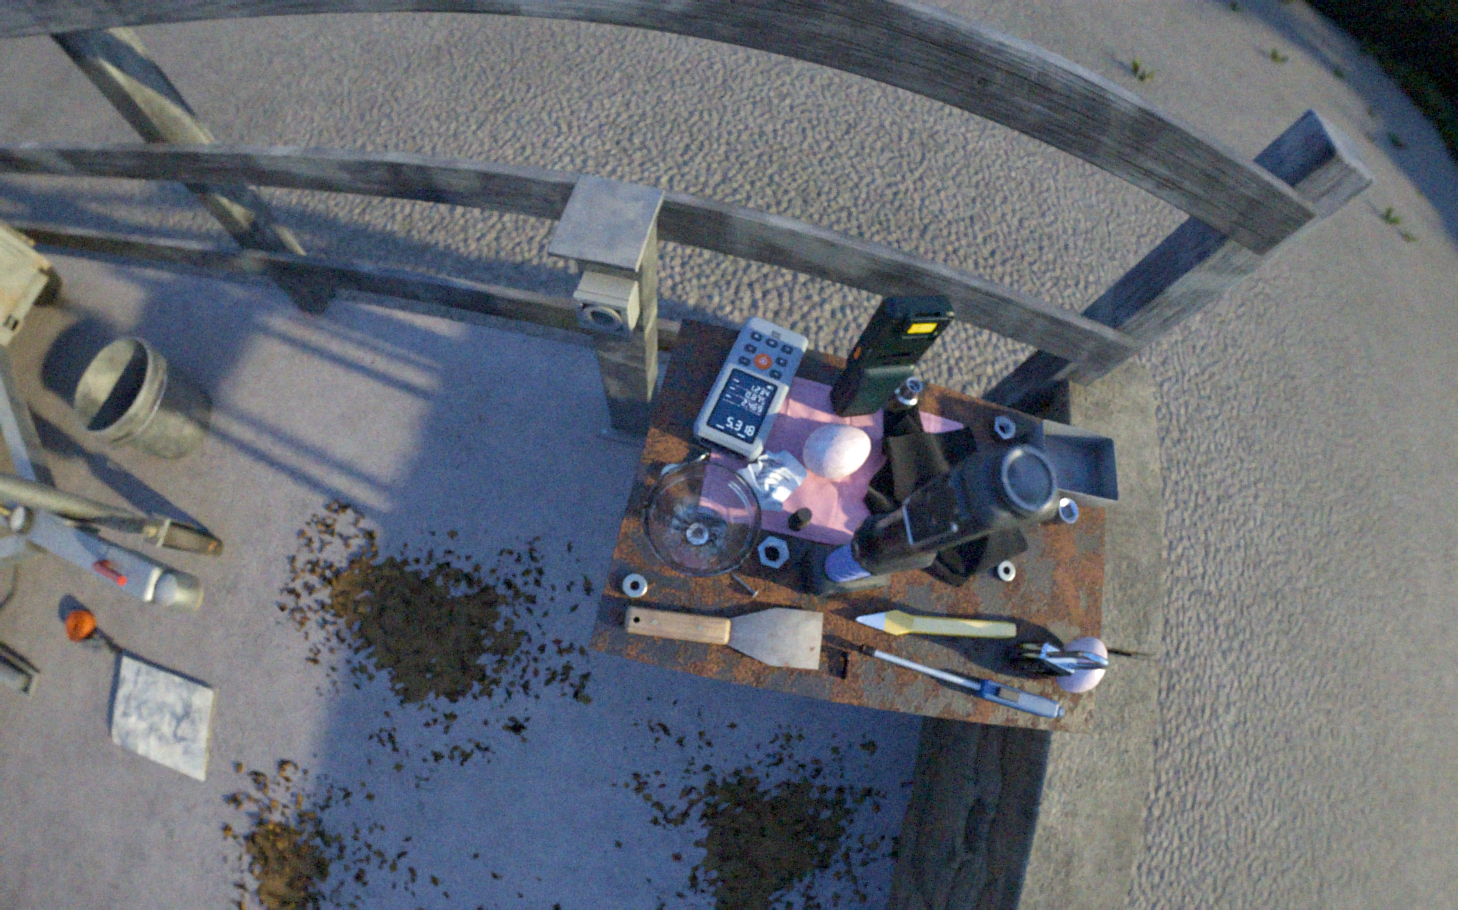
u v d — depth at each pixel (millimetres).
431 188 770
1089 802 724
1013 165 1865
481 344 1365
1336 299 2075
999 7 2371
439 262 1435
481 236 1475
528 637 1172
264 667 1057
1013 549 597
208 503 1145
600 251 638
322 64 1678
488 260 1453
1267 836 1199
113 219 1363
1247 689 1340
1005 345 1573
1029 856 692
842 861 1099
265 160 717
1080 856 696
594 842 1057
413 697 1096
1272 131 2595
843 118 1808
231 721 1004
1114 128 453
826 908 1061
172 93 658
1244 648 1381
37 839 794
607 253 639
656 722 1153
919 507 310
